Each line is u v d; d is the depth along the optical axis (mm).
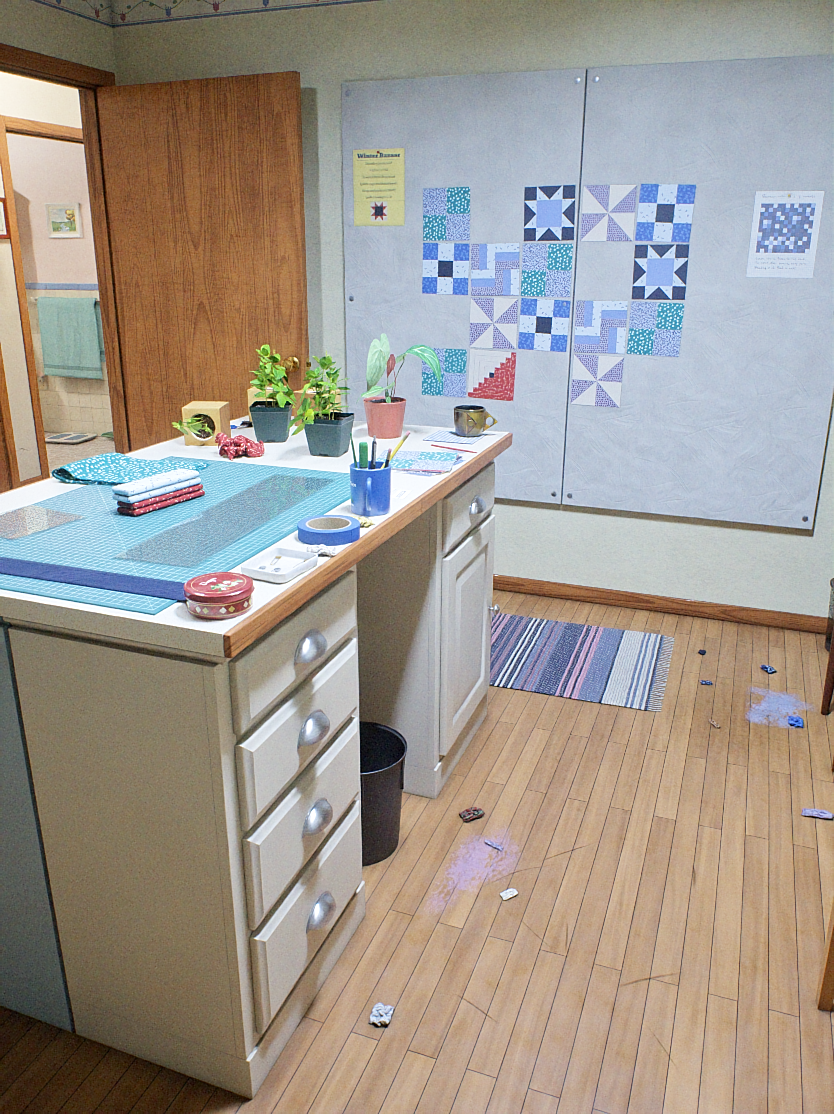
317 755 1620
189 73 3613
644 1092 1542
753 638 3370
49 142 6290
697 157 3028
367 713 2365
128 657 1303
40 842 1514
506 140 3228
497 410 3556
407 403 3682
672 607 3584
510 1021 1687
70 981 1603
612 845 2193
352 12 3316
